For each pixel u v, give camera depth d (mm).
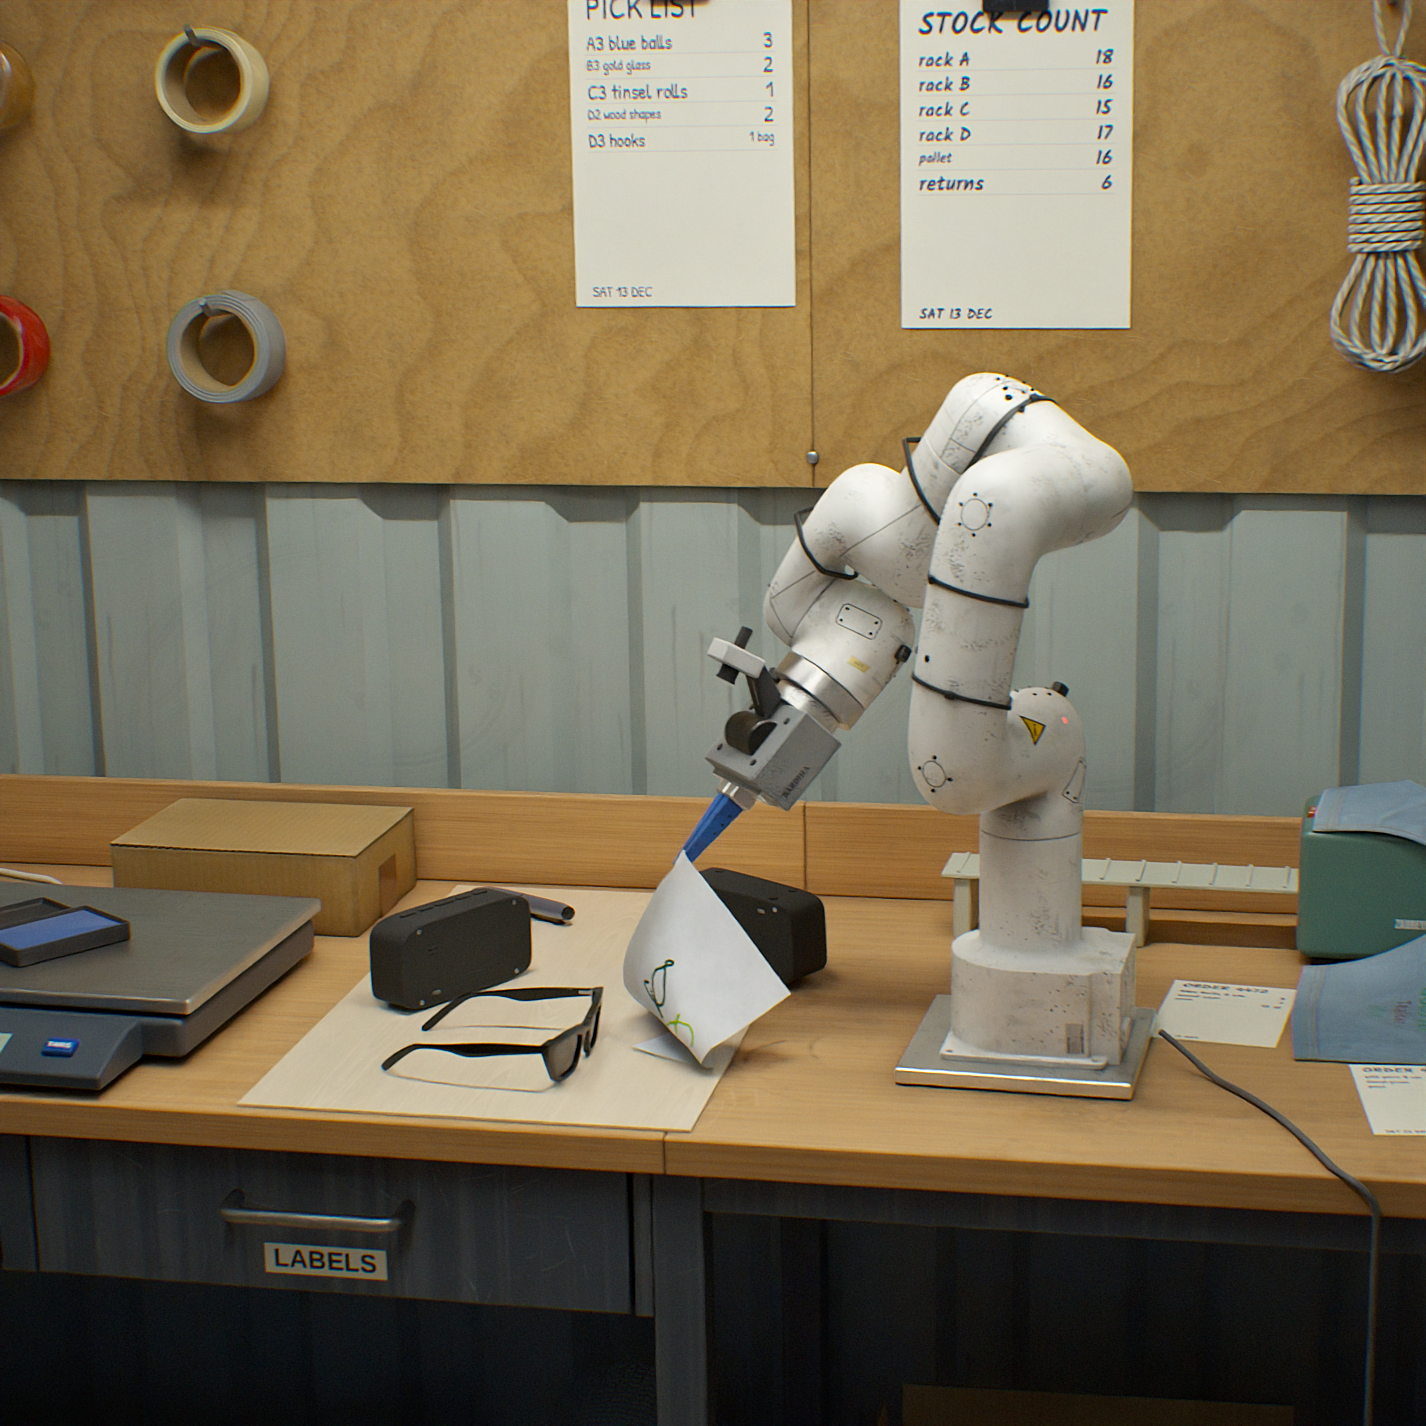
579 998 2395
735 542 2708
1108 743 2680
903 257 2601
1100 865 2547
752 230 2623
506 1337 2948
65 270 2768
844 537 2207
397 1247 2195
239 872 2592
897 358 2625
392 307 2710
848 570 2693
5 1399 3088
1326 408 2558
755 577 2725
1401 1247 2036
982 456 2131
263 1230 2215
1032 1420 2524
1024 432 2110
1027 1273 2819
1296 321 2546
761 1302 2890
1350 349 2475
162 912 2477
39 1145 2238
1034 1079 2156
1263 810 2665
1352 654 2624
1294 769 2650
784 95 2590
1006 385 2134
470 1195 2172
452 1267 2189
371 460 2749
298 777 2853
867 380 2635
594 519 2748
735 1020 2213
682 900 2242
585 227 2654
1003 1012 2182
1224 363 2567
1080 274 2573
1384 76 2420
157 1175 2222
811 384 2647
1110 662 2662
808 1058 2248
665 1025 2240
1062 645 2668
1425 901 2406
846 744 2731
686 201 2629
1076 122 2543
